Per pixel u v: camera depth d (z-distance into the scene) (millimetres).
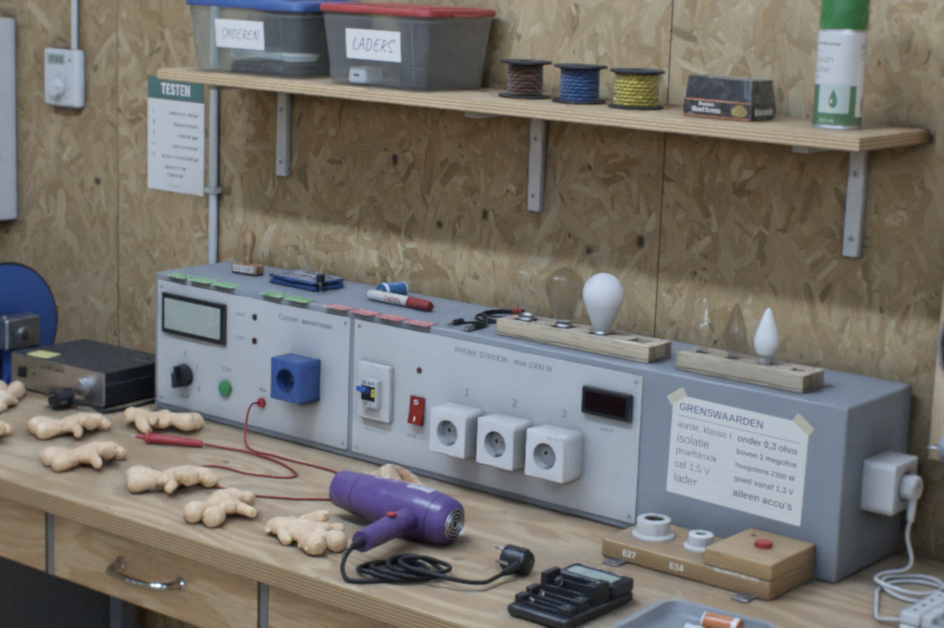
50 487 2757
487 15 2879
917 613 2264
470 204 3012
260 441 3051
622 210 2829
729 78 2592
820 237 2625
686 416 2560
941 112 2489
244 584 2547
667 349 2654
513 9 2907
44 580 3543
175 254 3466
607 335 2691
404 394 2877
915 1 2491
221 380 3131
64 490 2744
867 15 2430
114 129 3526
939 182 2503
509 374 2743
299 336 3003
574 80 2698
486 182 2985
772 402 2473
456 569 2458
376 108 3110
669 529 2532
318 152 3206
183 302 3154
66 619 3602
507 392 2750
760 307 2701
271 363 2985
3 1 3682
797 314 2665
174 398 3210
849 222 2581
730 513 2537
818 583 2454
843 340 2624
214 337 3118
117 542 2704
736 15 2663
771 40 2633
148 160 3477
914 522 2592
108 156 3547
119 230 3555
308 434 3019
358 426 2947
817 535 2457
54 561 2803
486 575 2439
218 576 2578
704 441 2547
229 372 3116
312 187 3225
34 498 2755
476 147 2989
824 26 2436
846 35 2422
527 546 2563
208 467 2890
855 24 2421
